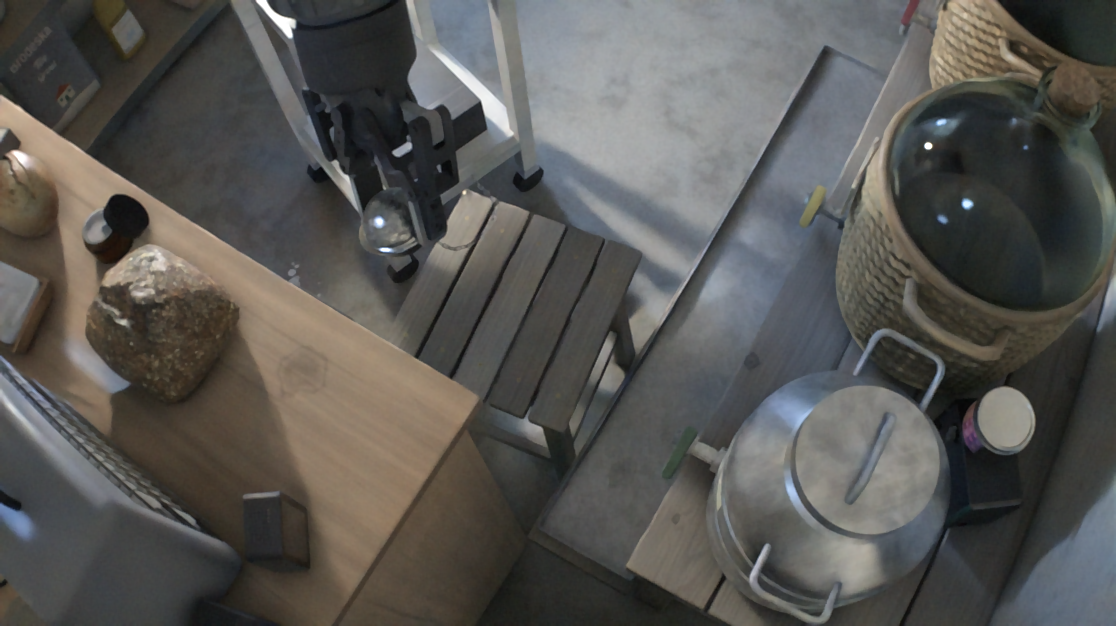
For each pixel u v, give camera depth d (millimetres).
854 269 1040
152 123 2119
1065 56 980
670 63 2091
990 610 989
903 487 765
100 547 556
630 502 1394
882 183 916
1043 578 892
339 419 860
